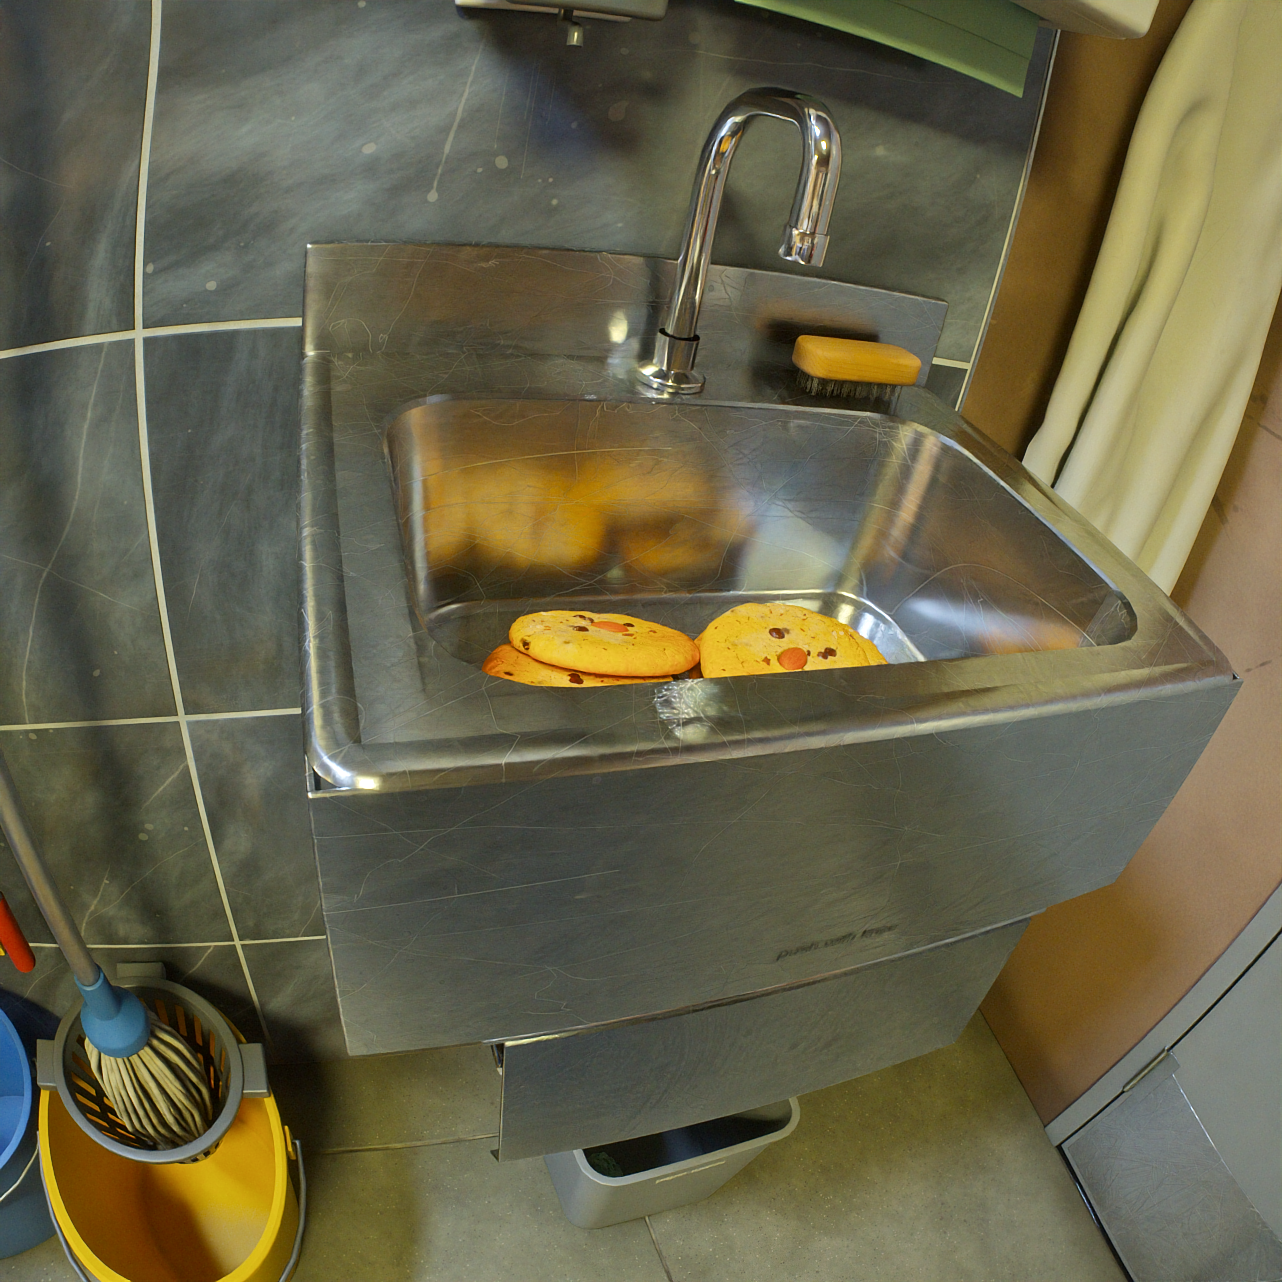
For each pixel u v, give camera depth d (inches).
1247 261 22.63
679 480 21.71
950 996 19.40
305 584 12.52
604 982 14.03
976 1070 45.12
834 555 24.42
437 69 16.51
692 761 11.19
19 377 17.30
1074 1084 40.22
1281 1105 26.70
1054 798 15.12
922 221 22.32
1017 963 45.76
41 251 15.61
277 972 34.44
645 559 22.63
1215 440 27.68
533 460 20.25
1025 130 20.94
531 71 17.18
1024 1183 38.81
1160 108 18.47
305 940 33.58
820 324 23.12
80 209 15.43
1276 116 19.34
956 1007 19.92
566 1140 17.40
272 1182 33.87
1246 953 29.93
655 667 18.11
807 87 19.01
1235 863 31.44
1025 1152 40.53
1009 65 17.28
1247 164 20.42
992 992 47.71
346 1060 40.53
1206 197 20.28
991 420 28.06
